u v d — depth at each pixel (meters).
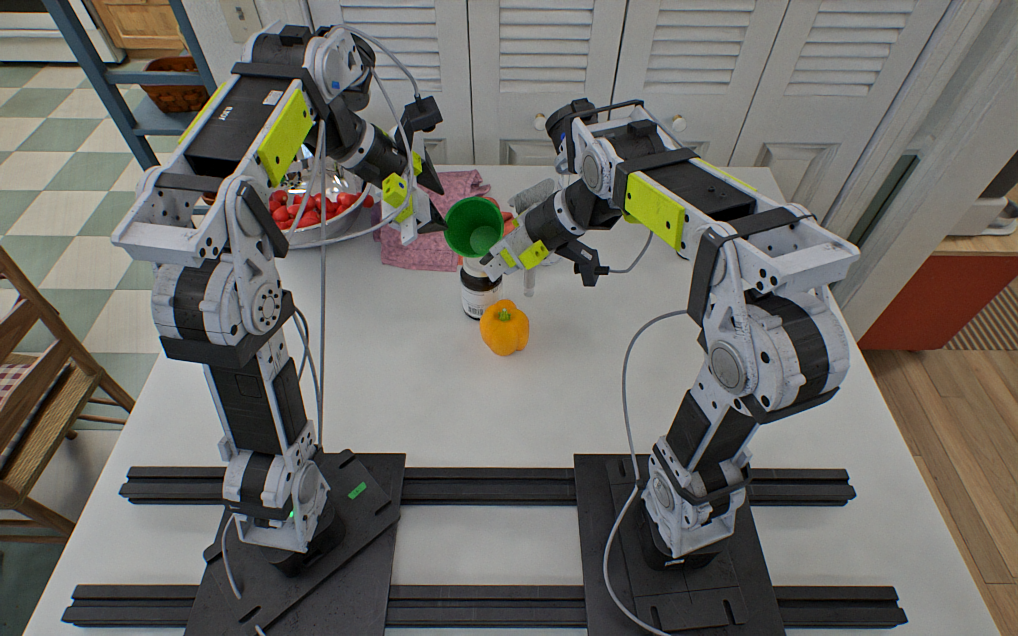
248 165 0.425
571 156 0.581
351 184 1.156
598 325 0.980
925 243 1.434
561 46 1.180
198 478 0.760
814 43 1.179
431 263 1.068
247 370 0.497
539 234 0.672
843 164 1.394
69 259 2.283
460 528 0.754
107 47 3.176
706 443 0.499
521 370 0.919
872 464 0.818
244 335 0.450
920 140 1.313
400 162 0.658
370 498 0.722
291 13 1.102
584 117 0.620
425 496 0.747
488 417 0.863
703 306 0.422
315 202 1.113
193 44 1.200
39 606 0.690
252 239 0.431
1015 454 1.765
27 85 3.162
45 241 2.351
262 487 0.554
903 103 1.244
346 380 0.904
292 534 0.618
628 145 0.526
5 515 1.618
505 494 0.744
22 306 1.158
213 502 0.764
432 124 0.634
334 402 0.877
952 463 1.743
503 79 1.232
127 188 2.579
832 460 0.821
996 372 1.963
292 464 0.552
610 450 0.829
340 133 0.589
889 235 1.434
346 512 0.710
